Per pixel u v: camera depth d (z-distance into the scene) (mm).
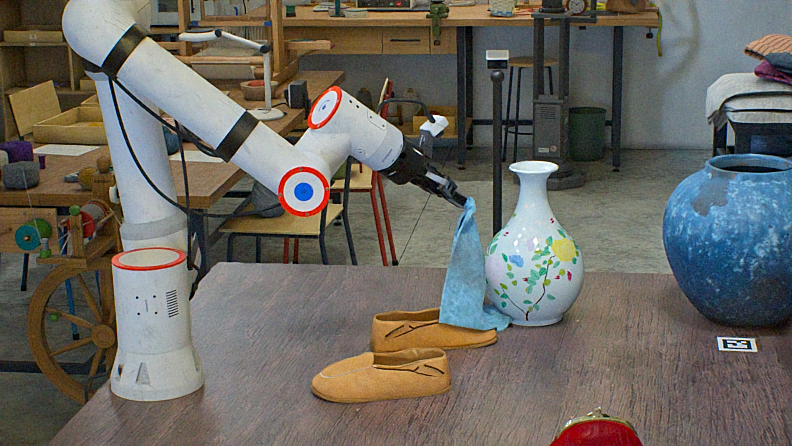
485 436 1971
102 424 2038
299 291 2637
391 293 2615
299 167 2061
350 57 8157
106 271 3960
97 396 2143
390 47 7489
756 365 2220
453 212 6734
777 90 3736
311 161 2099
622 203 6844
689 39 7862
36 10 8329
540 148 7193
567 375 2193
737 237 2275
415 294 2607
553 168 2389
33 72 8439
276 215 4973
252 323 2463
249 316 2500
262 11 7793
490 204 6872
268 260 5998
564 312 2432
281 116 5272
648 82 7959
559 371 2210
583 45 7952
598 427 1797
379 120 2194
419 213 6727
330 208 5075
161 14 7770
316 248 6166
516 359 2266
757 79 3827
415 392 2115
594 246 6117
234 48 6168
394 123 7886
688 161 7725
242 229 4814
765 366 2215
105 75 2145
